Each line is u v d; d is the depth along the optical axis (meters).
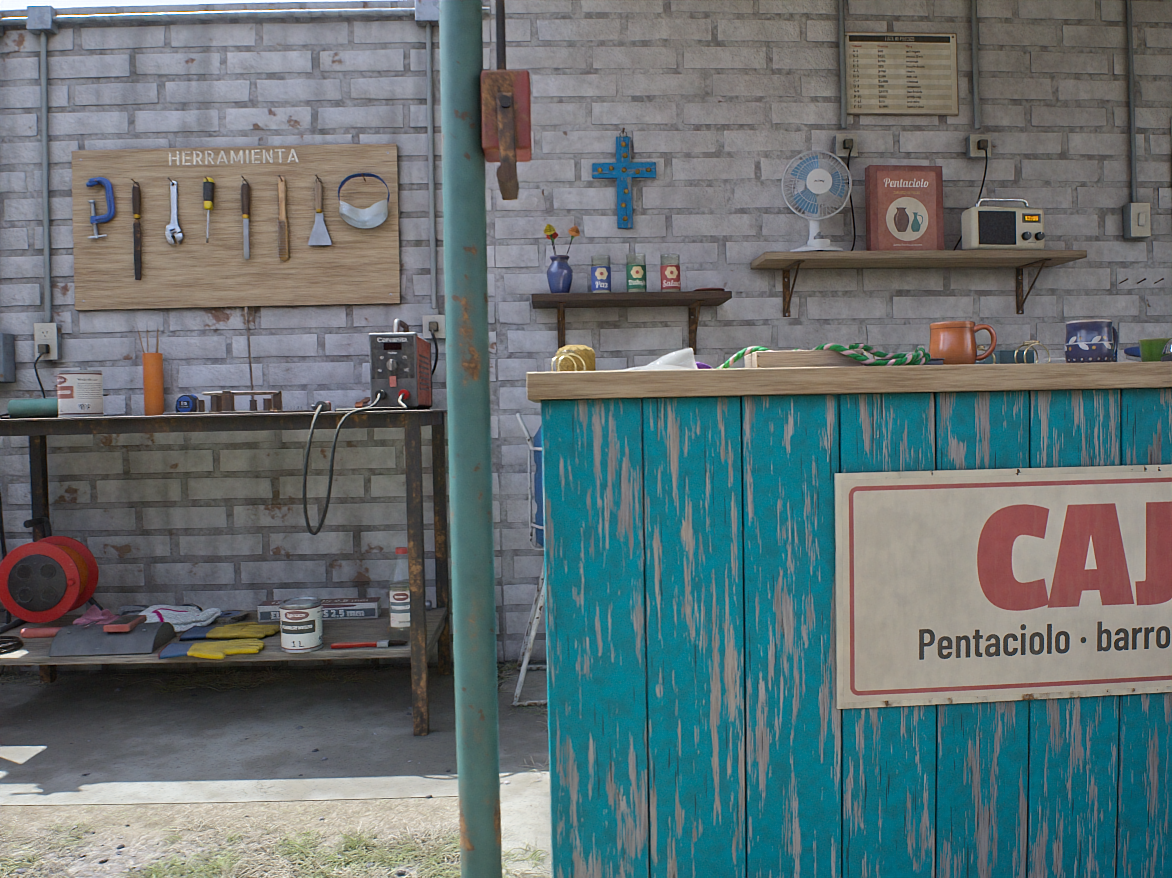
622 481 1.314
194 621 2.558
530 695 2.596
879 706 1.333
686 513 1.319
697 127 2.906
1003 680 1.340
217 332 2.859
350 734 2.301
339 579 2.893
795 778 1.336
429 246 2.881
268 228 2.835
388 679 2.776
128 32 2.819
